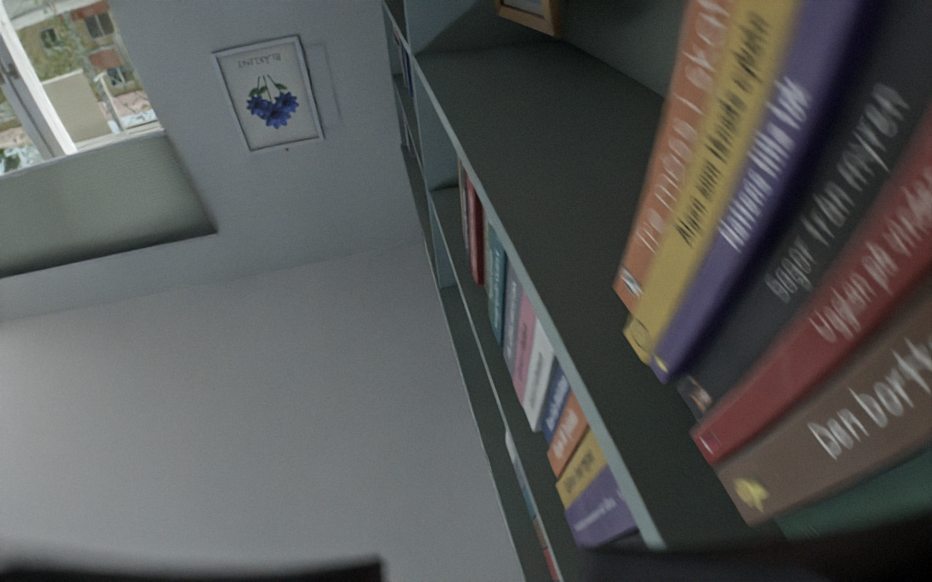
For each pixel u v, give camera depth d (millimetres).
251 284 1806
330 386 1381
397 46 1093
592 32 590
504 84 505
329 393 1358
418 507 1040
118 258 1564
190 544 894
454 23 620
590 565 71
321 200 1714
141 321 1603
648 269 147
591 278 237
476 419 726
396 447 1197
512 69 554
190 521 951
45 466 997
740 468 97
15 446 1028
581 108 438
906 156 53
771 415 83
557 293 229
